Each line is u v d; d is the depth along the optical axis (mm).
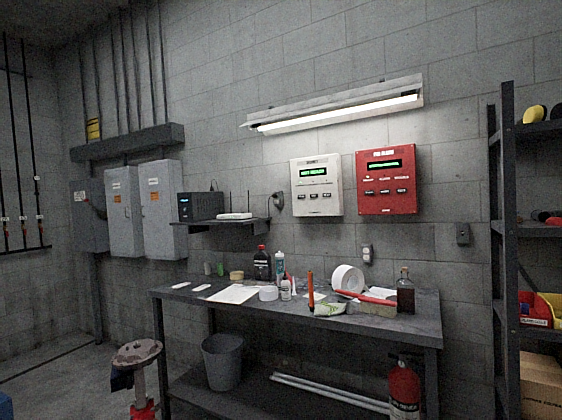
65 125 3089
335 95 1380
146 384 2207
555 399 1034
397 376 1187
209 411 1574
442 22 1361
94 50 2681
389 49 1481
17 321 2772
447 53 1360
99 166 2829
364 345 1651
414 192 1389
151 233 2287
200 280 1864
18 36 2776
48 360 2648
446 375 1455
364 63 1546
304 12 1691
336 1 1596
